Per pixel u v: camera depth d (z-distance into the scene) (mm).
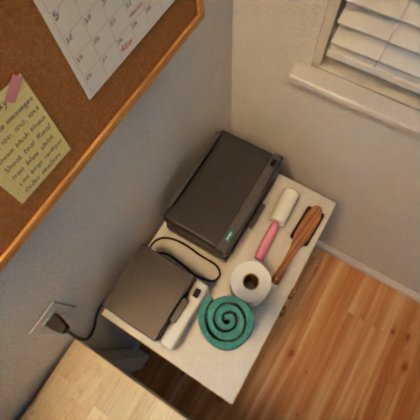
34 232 572
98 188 677
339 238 1526
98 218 733
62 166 535
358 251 1531
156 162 848
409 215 1105
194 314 900
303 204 1067
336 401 1489
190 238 980
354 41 699
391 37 643
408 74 696
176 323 866
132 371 1416
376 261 1516
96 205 701
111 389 857
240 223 923
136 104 653
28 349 740
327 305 1627
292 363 1548
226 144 1017
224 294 983
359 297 1634
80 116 516
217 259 1019
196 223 937
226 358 925
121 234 871
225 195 961
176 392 1527
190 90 822
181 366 923
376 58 689
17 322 655
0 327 616
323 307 1625
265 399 1503
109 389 857
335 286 1656
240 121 1182
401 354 1542
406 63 676
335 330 1588
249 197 948
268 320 954
